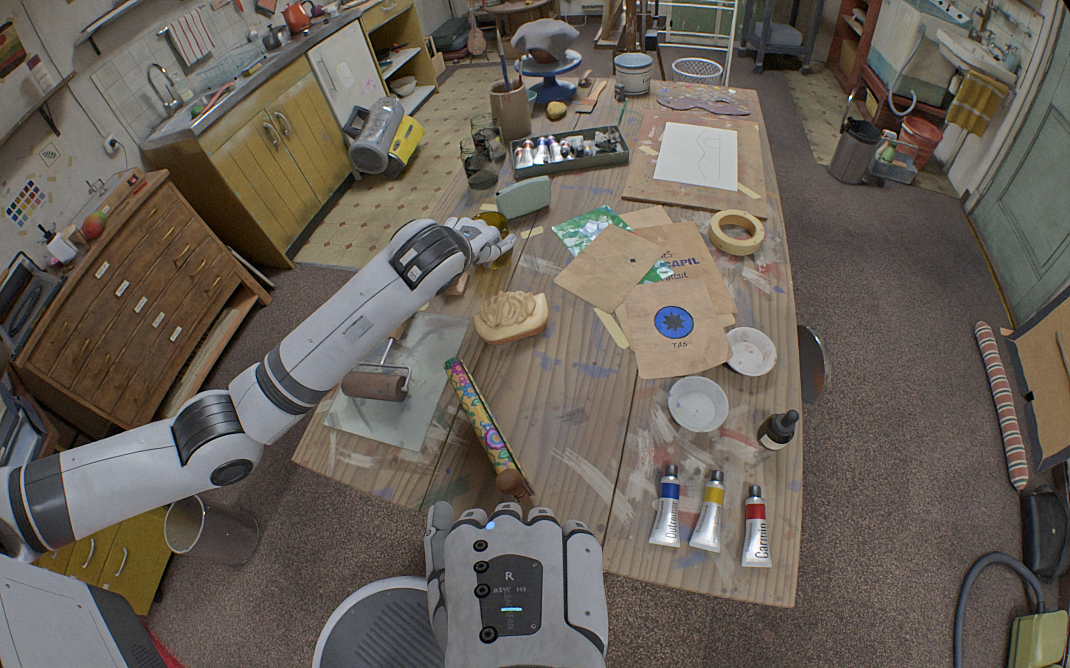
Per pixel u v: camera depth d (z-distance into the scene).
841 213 1.697
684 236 0.722
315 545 1.224
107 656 0.190
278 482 1.368
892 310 1.372
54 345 0.932
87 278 1.029
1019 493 0.871
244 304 1.811
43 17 0.722
